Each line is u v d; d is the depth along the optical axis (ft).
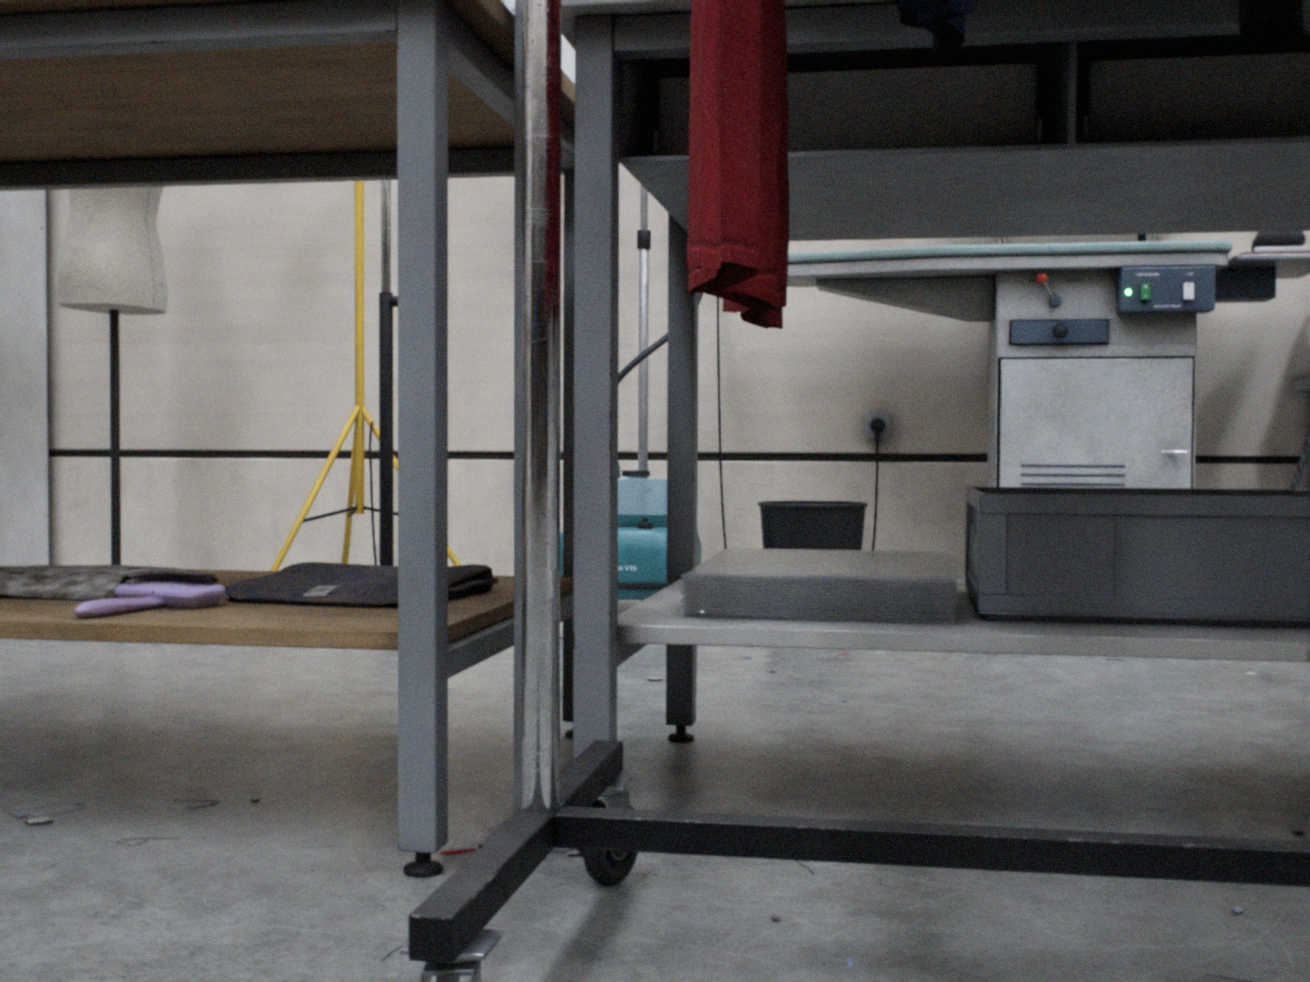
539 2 3.680
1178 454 10.956
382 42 5.149
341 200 13.979
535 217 3.698
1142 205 5.736
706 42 2.931
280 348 14.131
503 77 5.358
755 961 3.908
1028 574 5.112
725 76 3.111
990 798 5.765
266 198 14.108
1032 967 3.872
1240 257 10.835
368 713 7.566
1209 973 3.833
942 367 13.061
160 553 14.412
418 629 4.629
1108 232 6.440
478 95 5.409
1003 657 9.748
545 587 3.729
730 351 13.383
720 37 3.096
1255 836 5.210
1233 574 4.995
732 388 13.390
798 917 4.279
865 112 5.069
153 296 12.576
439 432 4.635
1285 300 12.549
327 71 5.547
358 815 5.451
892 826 3.631
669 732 7.090
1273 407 12.592
